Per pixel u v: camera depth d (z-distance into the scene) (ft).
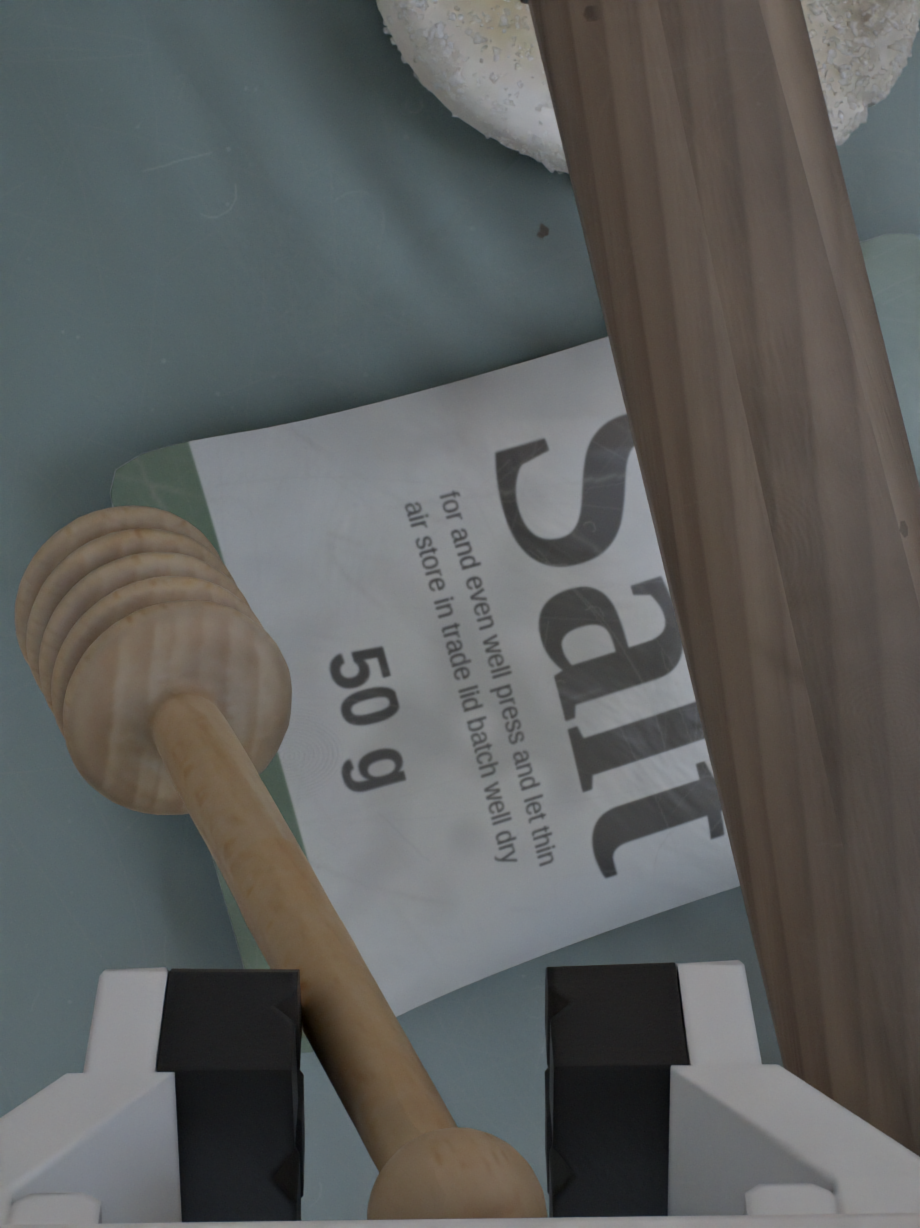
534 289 1.314
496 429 1.269
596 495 1.273
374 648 1.260
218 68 1.273
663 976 0.832
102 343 1.270
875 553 0.987
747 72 0.994
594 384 1.282
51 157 1.259
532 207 1.311
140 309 1.273
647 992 0.825
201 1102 0.798
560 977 0.833
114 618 1.004
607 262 1.011
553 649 1.270
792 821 0.986
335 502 1.256
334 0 1.283
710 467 0.991
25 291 1.261
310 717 1.266
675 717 1.287
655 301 0.996
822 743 0.980
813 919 0.984
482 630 1.264
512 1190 0.767
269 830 0.919
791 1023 0.997
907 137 1.351
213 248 1.279
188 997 0.824
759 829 0.994
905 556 0.992
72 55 1.258
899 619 0.988
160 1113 0.791
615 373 1.285
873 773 0.979
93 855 1.286
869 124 1.346
